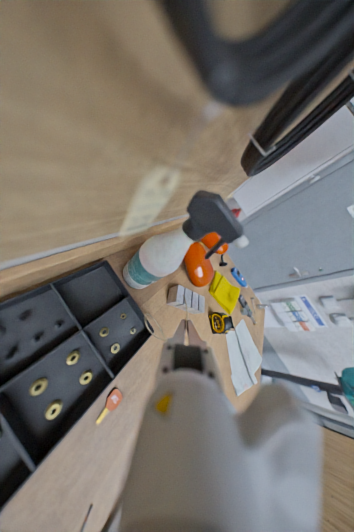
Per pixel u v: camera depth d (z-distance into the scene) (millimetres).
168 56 77
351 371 1158
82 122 80
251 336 541
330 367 1498
